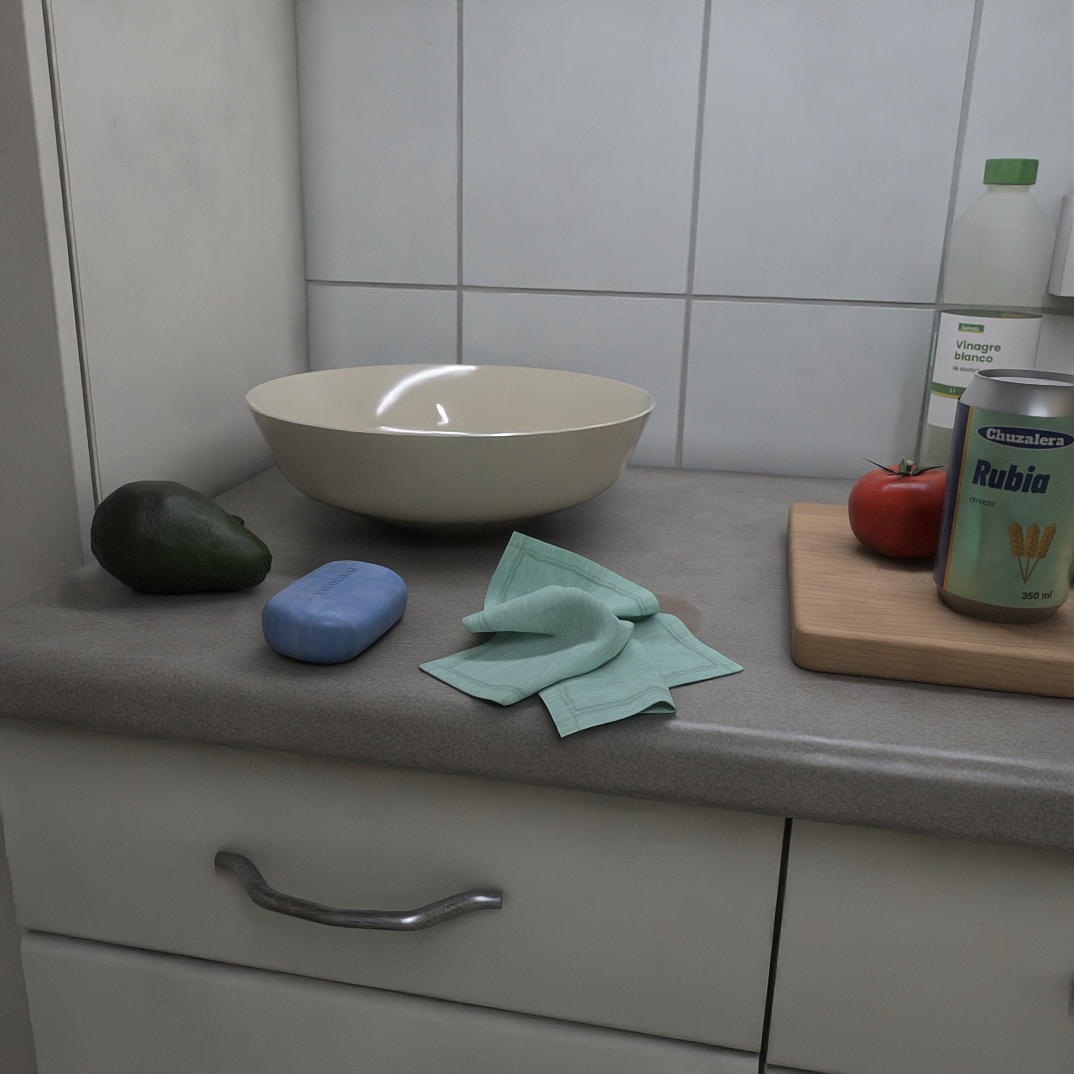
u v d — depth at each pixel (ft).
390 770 1.732
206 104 2.487
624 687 1.584
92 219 2.094
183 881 1.887
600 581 1.946
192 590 1.974
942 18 2.608
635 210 2.885
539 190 2.921
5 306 2.034
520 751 1.560
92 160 2.079
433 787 1.724
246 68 2.665
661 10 2.730
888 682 1.680
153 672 1.680
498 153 2.915
